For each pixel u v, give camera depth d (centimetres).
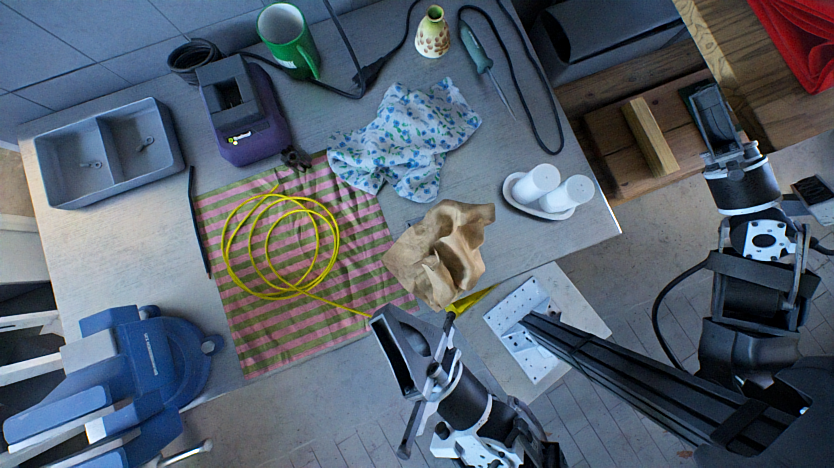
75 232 52.7
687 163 77.4
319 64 56.3
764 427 28.1
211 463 126.5
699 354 41.3
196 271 52.1
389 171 53.4
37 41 45.0
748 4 39.4
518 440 31.1
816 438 23.2
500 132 55.8
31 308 133.9
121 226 52.9
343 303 51.5
